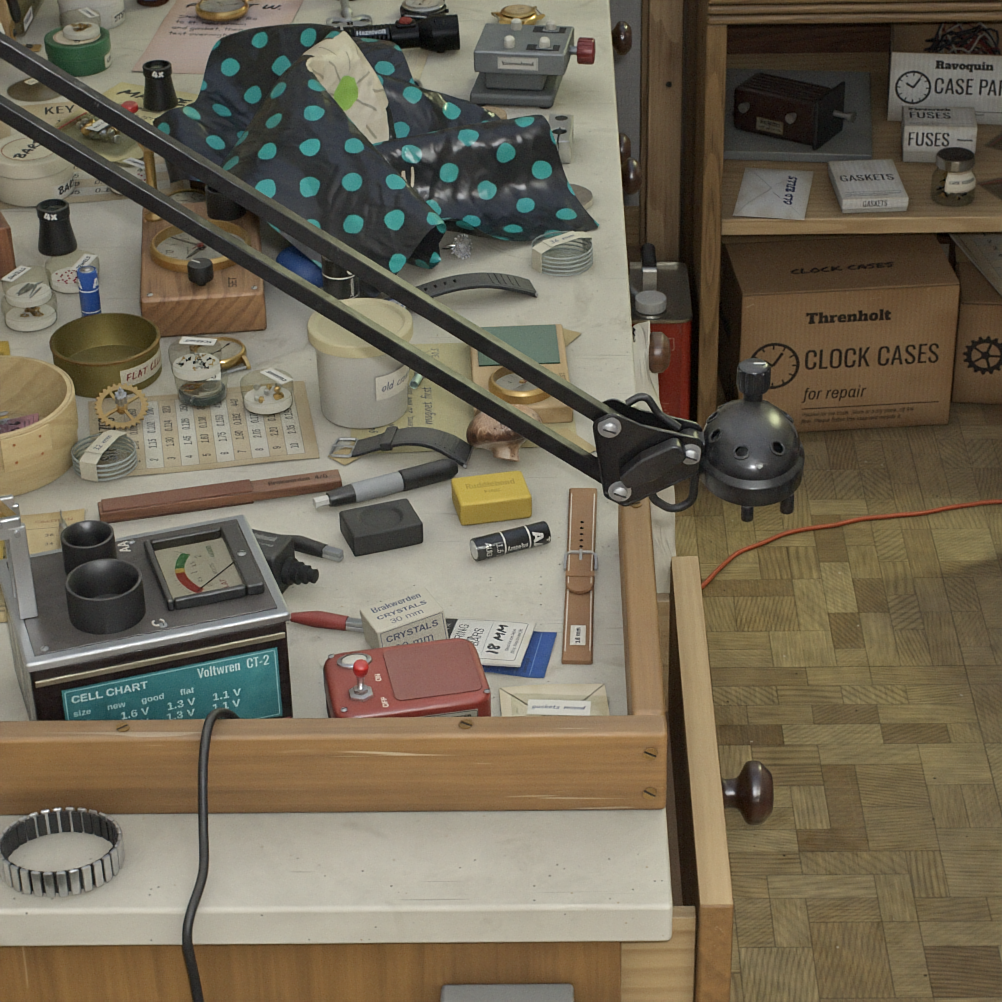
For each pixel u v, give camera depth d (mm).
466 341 1379
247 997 1332
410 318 1674
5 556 1557
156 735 1313
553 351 1739
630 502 1427
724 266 3495
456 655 1395
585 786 1325
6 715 1417
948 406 3474
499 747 1312
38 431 1603
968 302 3458
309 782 1325
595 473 1423
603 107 2141
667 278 3361
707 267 3216
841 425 3478
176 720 1323
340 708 1357
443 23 2232
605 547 1554
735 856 2713
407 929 1279
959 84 3408
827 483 3364
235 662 1366
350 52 1965
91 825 1321
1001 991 2528
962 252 3587
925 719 2916
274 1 2368
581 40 2135
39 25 2328
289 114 1880
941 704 2940
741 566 3197
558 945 1311
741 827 2755
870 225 3194
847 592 3142
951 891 2659
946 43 3433
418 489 1617
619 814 1332
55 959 1319
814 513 3301
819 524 3278
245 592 1369
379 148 1934
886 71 3600
